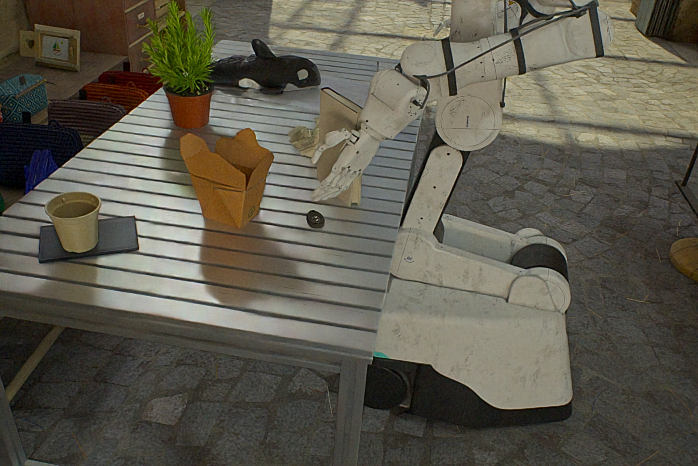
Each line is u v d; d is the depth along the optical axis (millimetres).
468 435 1796
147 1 3280
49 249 1164
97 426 1738
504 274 1686
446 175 1616
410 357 1680
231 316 1052
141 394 1844
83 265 1144
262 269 1167
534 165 3308
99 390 1848
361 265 1197
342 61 2233
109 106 2016
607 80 4588
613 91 4392
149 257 1177
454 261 1701
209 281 1128
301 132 1583
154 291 1094
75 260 1157
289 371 1956
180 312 1052
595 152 3493
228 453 1690
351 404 1091
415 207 1684
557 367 1705
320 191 1273
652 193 3118
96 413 1779
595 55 1158
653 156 3496
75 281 1107
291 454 1700
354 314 1075
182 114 1641
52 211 1146
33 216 1271
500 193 3024
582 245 2675
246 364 1972
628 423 1864
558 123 3822
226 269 1161
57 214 1160
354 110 1282
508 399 1713
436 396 1724
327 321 1057
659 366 2080
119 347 2003
